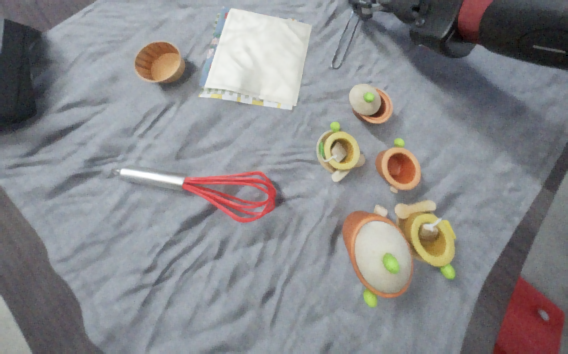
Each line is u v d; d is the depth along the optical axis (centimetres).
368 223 30.7
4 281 33.9
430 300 34.5
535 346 85.3
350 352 32.6
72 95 39.9
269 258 34.9
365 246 29.2
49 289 33.6
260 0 48.6
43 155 38.1
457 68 45.6
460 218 37.7
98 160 38.0
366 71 44.6
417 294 34.6
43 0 46.5
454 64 45.9
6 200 36.4
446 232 33.8
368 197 37.9
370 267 28.5
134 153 38.5
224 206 36.6
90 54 43.4
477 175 39.7
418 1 33.1
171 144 37.9
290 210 36.8
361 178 38.5
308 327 33.0
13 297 33.4
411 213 36.0
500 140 41.7
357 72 44.5
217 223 35.9
